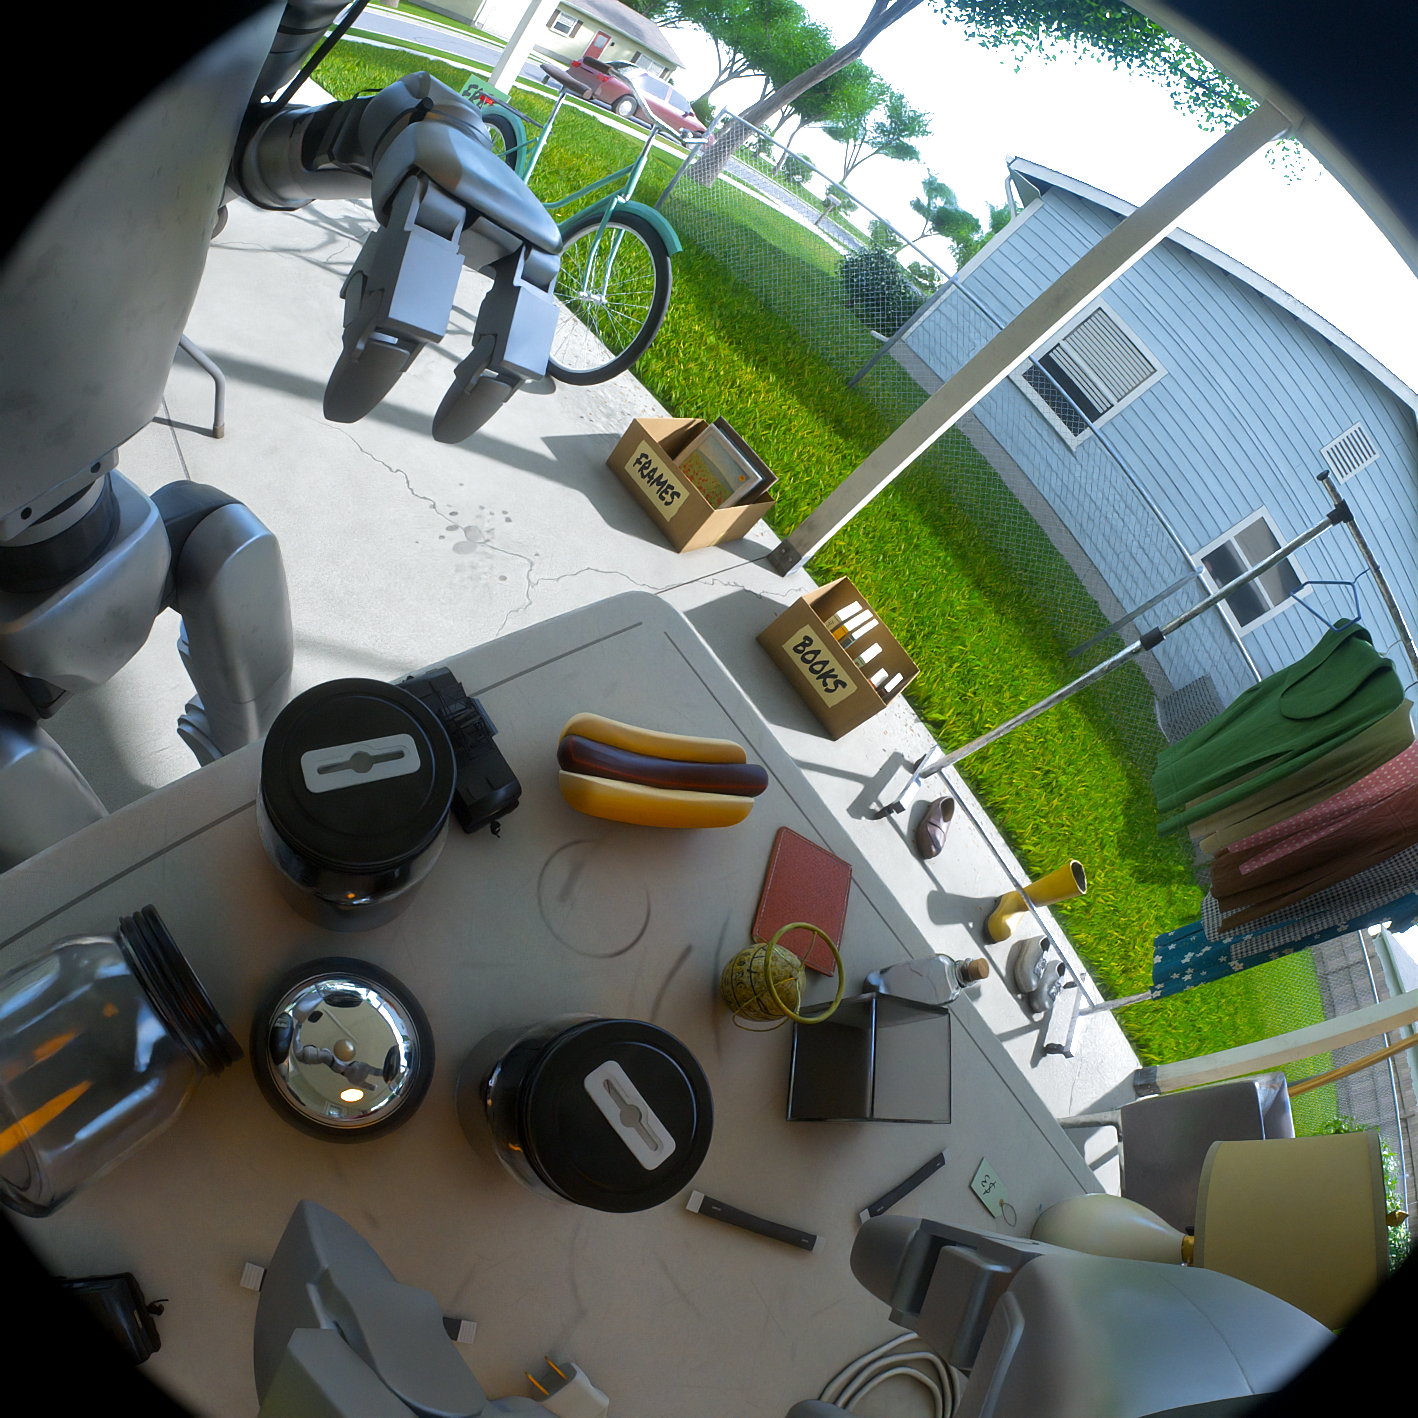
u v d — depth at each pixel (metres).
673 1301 0.241
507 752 0.356
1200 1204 0.275
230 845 0.235
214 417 0.980
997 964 1.791
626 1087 0.191
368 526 1.196
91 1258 0.105
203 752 0.525
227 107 0.100
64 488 0.171
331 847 0.172
